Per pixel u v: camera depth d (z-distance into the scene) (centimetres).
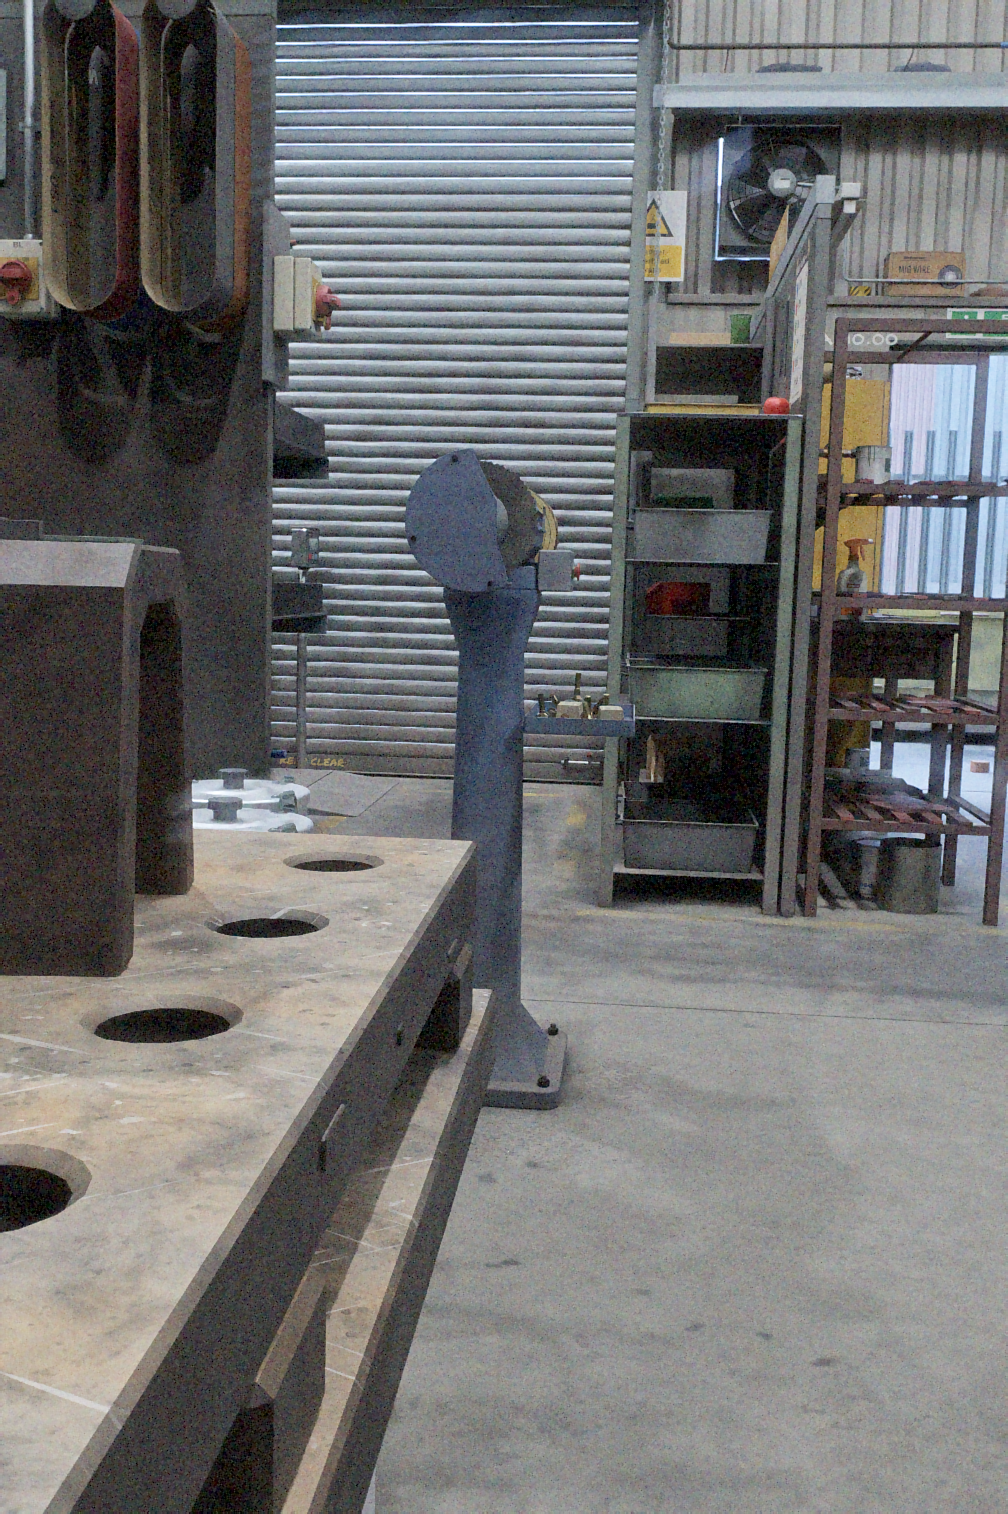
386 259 646.7
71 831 48.3
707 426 412.7
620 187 632.8
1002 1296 188.1
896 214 648.5
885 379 638.4
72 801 48.3
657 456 562.1
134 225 246.6
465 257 643.0
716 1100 257.8
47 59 238.9
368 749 674.5
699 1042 290.6
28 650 48.3
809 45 607.5
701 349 495.2
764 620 489.6
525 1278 189.6
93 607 48.4
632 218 631.5
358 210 645.7
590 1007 312.7
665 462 587.9
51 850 48.2
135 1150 33.8
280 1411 32.9
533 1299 184.1
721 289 662.1
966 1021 309.9
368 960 51.3
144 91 237.2
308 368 655.8
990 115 639.7
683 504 504.9
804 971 347.3
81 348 264.4
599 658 659.0
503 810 256.3
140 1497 24.3
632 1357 170.8
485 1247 198.2
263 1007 45.4
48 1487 21.2
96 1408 23.3
